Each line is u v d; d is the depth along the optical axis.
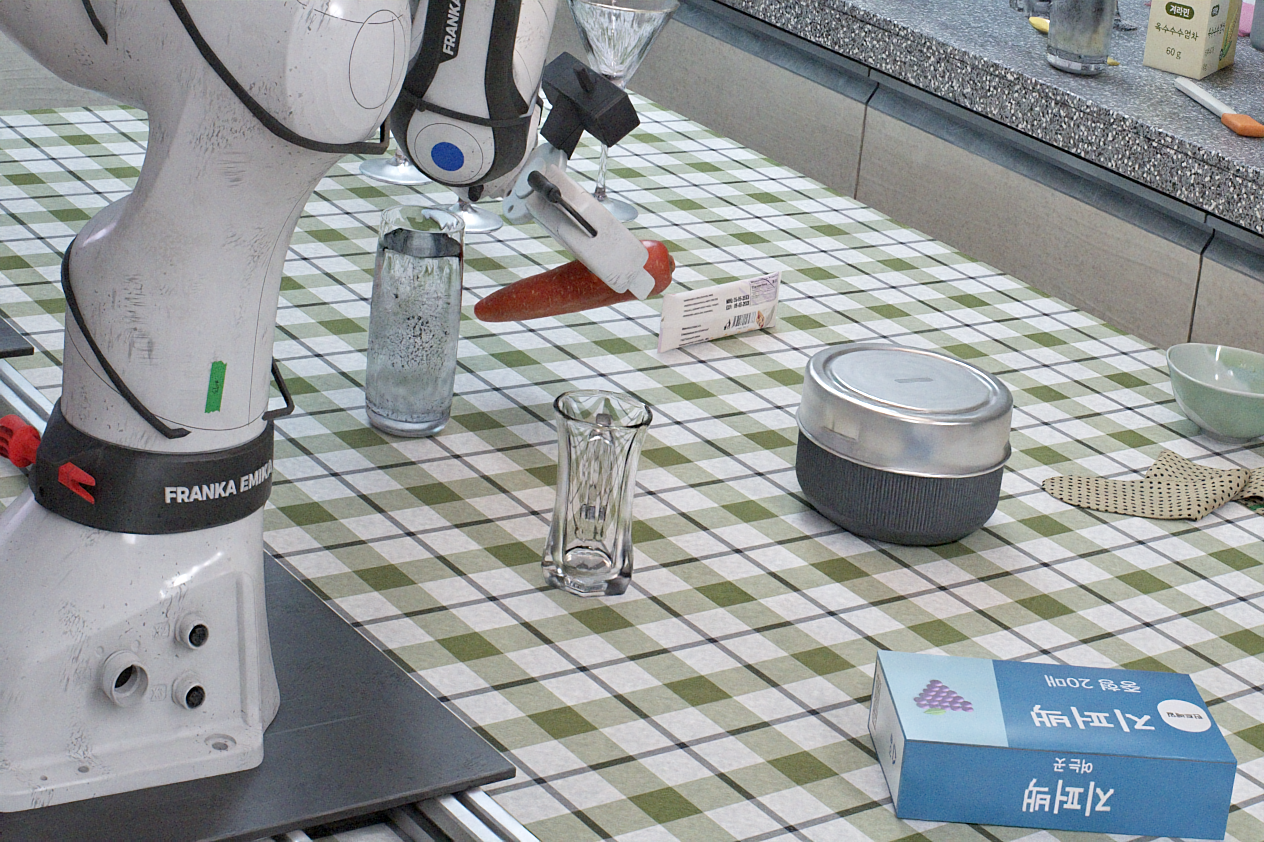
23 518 1.319
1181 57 2.762
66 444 1.311
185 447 1.313
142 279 1.287
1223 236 2.504
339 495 1.786
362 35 1.244
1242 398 2.129
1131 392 2.265
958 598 1.795
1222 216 2.459
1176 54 2.764
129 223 1.281
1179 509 2.000
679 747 1.526
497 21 1.716
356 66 1.244
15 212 2.231
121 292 1.291
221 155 1.258
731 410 2.068
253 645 1.347
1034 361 2.303
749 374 2.153
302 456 1.839
